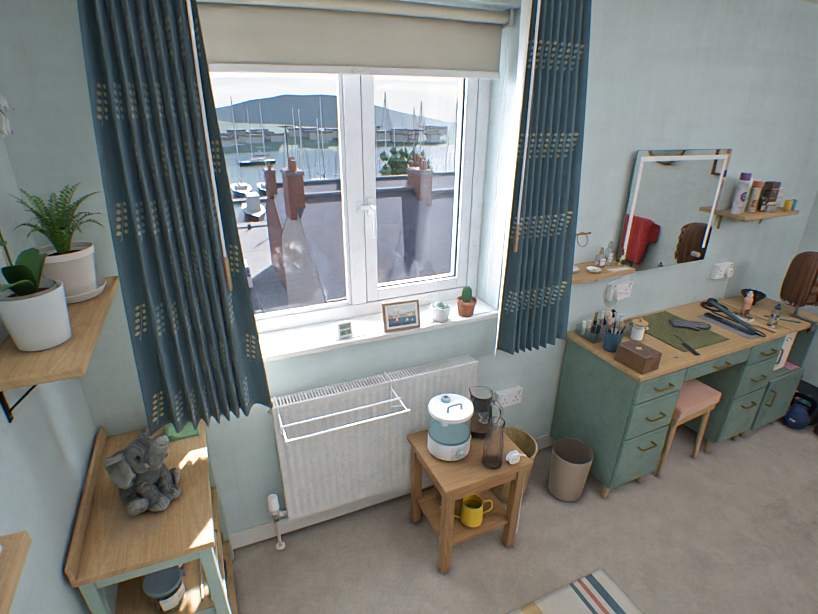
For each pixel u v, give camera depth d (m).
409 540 2.079
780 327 2.384
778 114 2.391
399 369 2.014
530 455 2.313
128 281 1.297
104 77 1.144
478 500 1.993
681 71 2.010
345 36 1.496
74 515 1.235
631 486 2.372
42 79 1.165
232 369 1.537
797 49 2.263
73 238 1.336
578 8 1.549
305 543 2.058
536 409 2.498
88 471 1.416
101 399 1.548
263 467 1.926
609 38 1.799
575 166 1.780
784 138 2.489
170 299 1.341
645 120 2.034
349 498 2.053
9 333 0.945
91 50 1.089
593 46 1.784
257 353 1.522
